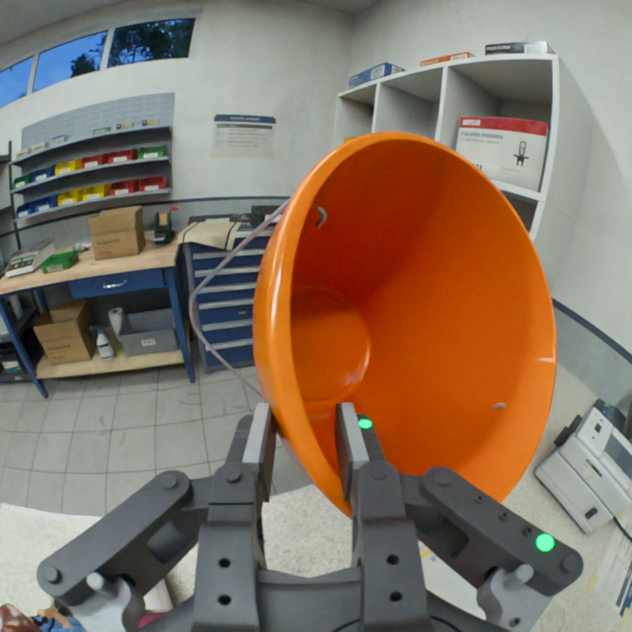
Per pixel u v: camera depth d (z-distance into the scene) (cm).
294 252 9.7
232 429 141.3
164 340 156.2
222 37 107.7
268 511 30.6
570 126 35.1
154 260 118.0
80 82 82.2
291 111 153.9
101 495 85.6
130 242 118.3
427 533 6.1
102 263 111.3
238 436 9.0
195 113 131.7
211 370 178.7
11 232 103.0
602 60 21.4
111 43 80.0
